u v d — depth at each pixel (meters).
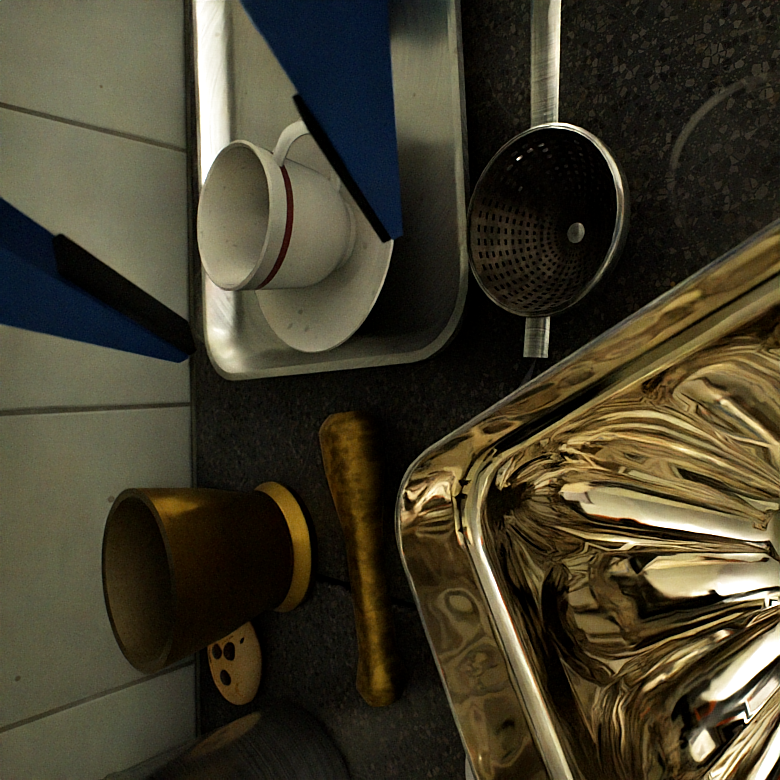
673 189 0.245
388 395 0.354
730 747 0.164
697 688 0.171
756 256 0.099
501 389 0.301
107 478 0.460
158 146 0.495
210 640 0.353
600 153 0.237
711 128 0.236
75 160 0.451
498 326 0.302
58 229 0.442
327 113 0.094
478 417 0.127
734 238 0.230
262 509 0.389
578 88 0.273
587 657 0.166
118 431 0.466
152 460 0.484
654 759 0.163
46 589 0.429
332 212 0.330
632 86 0.257
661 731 0.166
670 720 0.168
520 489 0.178
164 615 0.390
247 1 0.077
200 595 0.333
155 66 0.495
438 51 0.326
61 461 0.438
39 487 0.428
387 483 0.354
